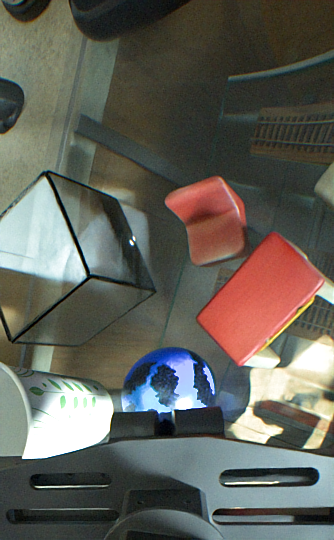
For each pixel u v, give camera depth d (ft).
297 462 0.550
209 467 0.575
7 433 1.266
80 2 1.011
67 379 1.179
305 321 1.566
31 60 1.336
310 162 1.436
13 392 1.247
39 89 1.342
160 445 0.576
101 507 0.627
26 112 1.391
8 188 1.497
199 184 0.901
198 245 0.997
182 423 0.692
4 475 0.638
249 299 0.875
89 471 0.610
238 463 0.565
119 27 1.002
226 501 0.588
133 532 0.501
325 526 0.574
